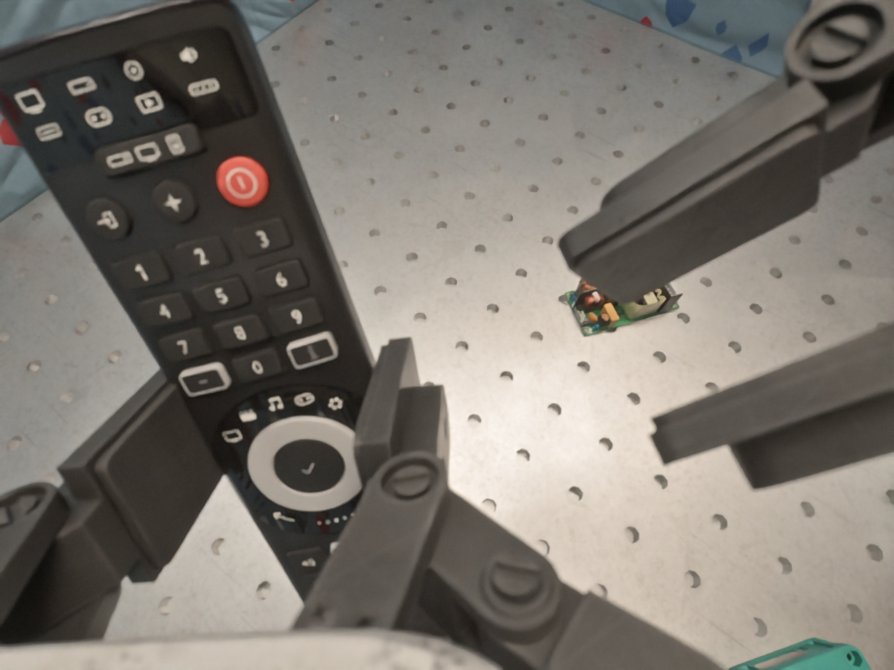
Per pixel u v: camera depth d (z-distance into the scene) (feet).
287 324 0.338
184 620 1.216
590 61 2.119
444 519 0.245
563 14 2.264
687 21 2.101
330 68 2.119
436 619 0.250
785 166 0.232
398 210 1.774
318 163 1.878
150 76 0.271
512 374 1.490
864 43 0.215
